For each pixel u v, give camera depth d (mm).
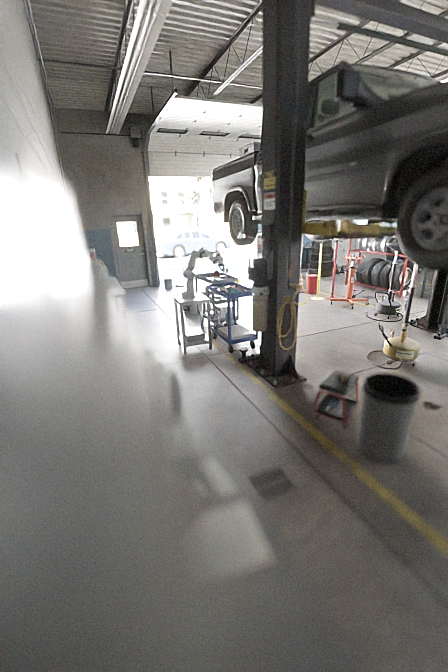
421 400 3211
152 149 8240
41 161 2426
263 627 130
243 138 8563
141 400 306
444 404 3125
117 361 396
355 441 2667
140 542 168
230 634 128
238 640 126
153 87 6479
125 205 8519
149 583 148
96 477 214
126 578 151
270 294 3492
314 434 2777
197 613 136
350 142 3019
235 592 144
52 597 116
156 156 8389
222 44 5018
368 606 1518
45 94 5250
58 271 277
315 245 9765
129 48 3794
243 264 13620
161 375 1717
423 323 5269
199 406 3272
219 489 1161
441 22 3247
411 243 2653
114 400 308
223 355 4489
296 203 3154
